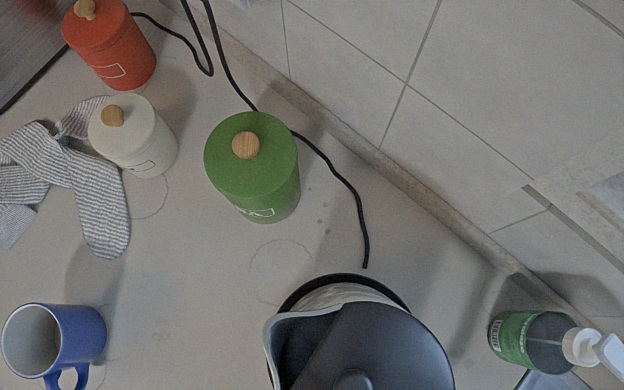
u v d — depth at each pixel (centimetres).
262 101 53.4
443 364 23.7
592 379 42.6
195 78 54.6
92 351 41.9
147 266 47.5
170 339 45.1
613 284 32.0
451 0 22.2
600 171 24.8
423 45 27.2
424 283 46.3
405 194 49.4
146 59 51.9
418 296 45.9
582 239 30.7
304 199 49.5
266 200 37.5
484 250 45.2
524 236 37.7
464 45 24.4
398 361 23.5
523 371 43.3
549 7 18.0
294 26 37.9
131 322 45.7
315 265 47.2
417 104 33.5
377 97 37.4
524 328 35.9
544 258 38.0
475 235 43.9
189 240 48.3
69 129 49.7
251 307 46.0
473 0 21.1
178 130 52.4
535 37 20.0
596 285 34.3
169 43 56.4
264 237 48.2
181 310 46.0
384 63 32.3
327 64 39.3
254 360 44.3
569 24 17.9
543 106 23.4
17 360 36.8
